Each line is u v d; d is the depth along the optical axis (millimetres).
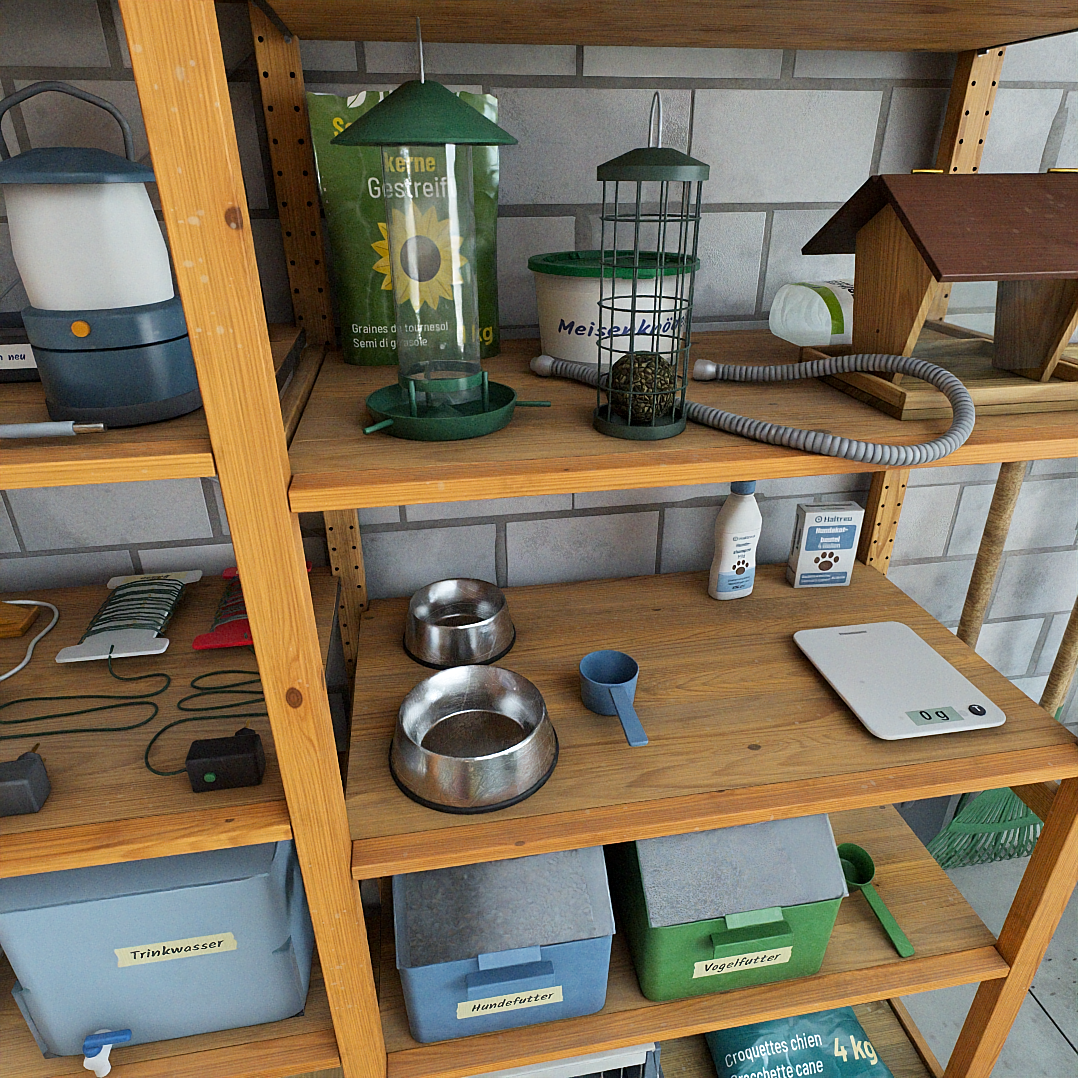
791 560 1175
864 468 609
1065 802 875
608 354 818
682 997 946
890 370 708
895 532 1220
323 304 922
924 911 1058
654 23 744
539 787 793
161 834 663
